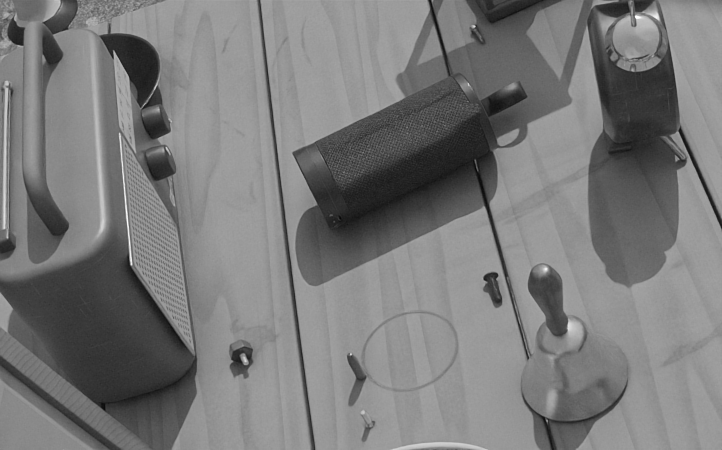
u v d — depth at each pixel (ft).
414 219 3.070
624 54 2.735
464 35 3.528
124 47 3.823
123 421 2.825
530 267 2.862
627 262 2.794
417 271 2.944
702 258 2.740
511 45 3.444
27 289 2.564
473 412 2.605
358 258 3.024
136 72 3.773
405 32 3.605
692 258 2.748
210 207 3.292
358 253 3.036
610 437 2.465
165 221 3.065
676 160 2.977
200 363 2.904
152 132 3.248
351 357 2.700
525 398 2.583
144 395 2.870
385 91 3.444
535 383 2.550
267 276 3.059
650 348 2.602
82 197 2.688
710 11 3.322
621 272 2.778
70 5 3.489
